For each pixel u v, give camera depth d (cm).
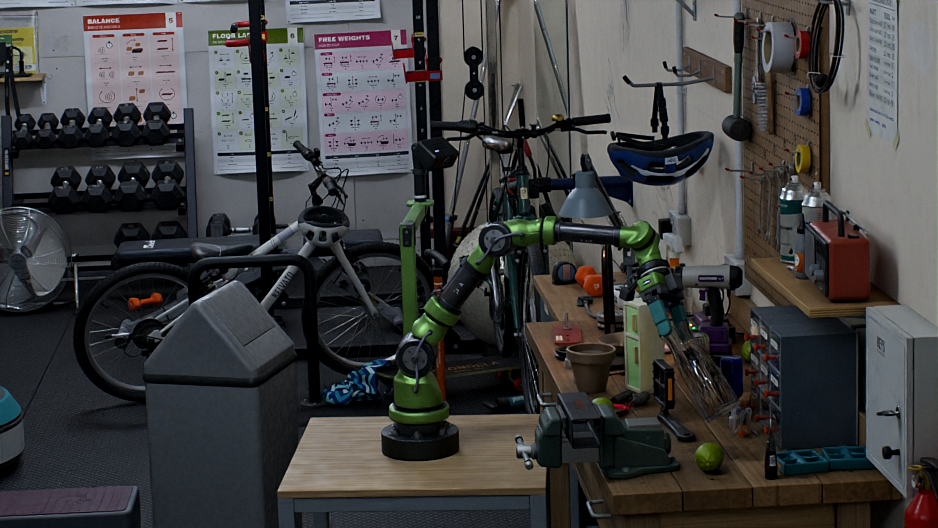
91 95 1053.4
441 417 437.5
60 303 1004.6
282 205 1071.2
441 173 874.0
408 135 1069.4
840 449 412.1
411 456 434.8
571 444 399.3
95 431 780.7
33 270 987.2
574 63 853.0
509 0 1065.2
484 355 858.0
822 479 398.9
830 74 416.3
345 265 821.9
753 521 401.0
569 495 539.4
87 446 760.8
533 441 446.9
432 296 437.1
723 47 550.7
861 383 426.2
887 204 401.4
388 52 1061.6
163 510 617.4
